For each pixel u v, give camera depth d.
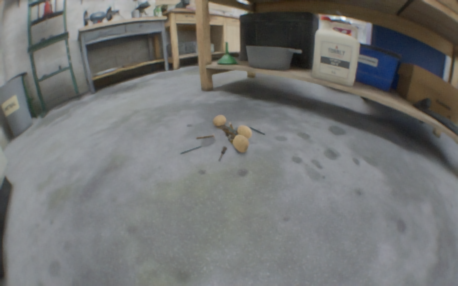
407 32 0.458
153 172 0.419
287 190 0.358
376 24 0.599
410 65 0.445
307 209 0.308
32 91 1.026
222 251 0.245
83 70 1.571
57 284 0.110
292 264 0.214
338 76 0.565
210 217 0.307
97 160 0.458
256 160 0.456
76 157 0.469
